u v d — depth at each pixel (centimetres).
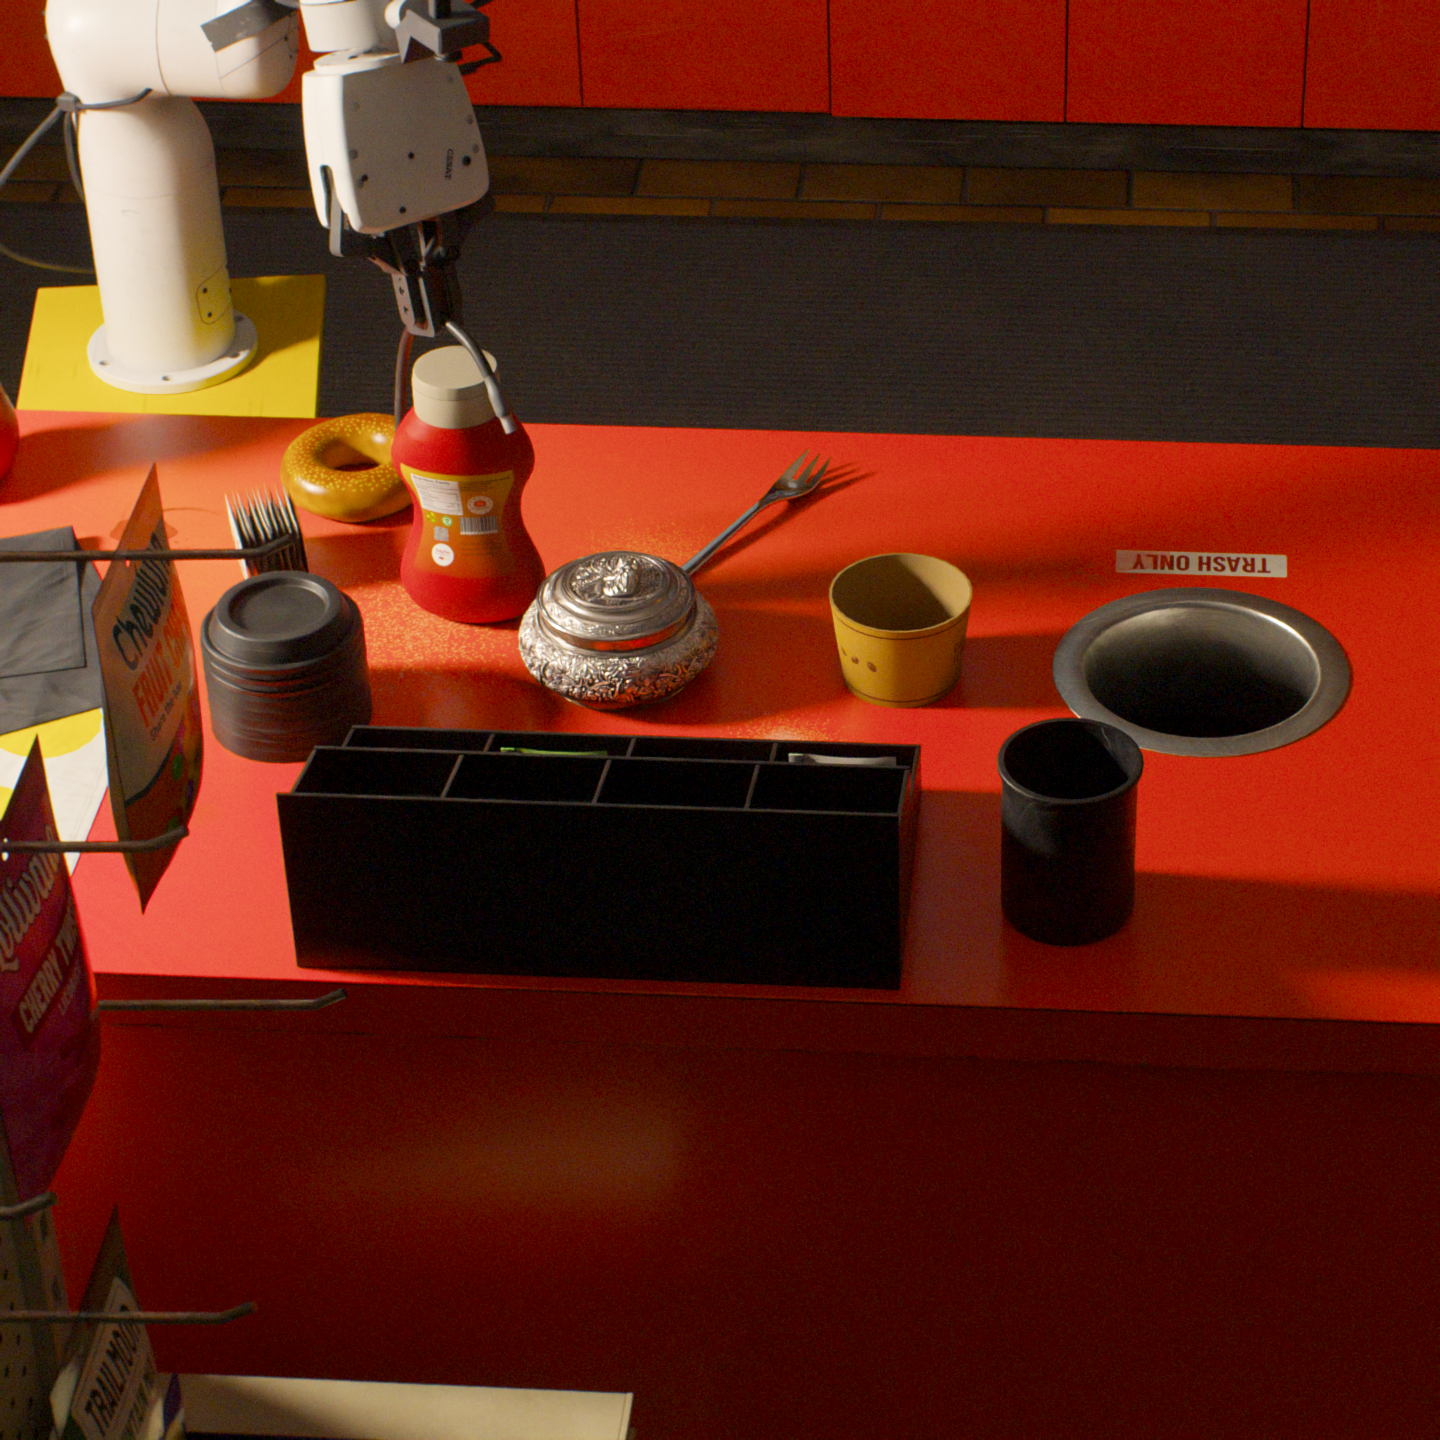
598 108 480.9
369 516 254.2
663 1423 237.8
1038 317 449.7
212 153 279.4
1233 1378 232.1
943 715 236.9
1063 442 262.8
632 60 468.0
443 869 212.8
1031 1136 222.2
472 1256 230.8
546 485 259.0
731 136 481.8
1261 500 256.6
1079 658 241.3
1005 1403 234.7
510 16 465.8
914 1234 227.3
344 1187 228.4
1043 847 214.6
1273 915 220.5
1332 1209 223.8
